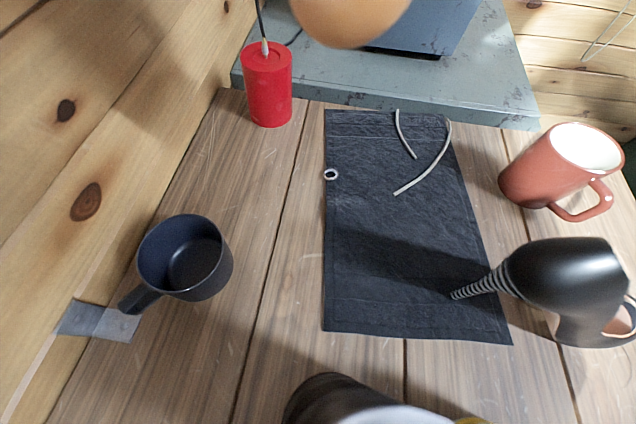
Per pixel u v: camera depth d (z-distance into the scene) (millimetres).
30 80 195
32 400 240
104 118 265
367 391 149
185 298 274
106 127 264
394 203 376
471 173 412
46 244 226
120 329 286
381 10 118
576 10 776
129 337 283
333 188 383
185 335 289
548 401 275
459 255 342
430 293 317
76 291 268
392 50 579
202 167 397
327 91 520
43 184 215
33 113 200
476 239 354
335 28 126
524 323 310
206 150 413
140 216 337
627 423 269
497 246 355
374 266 330
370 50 573
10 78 183
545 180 336
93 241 272
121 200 300
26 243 211
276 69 355
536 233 367
